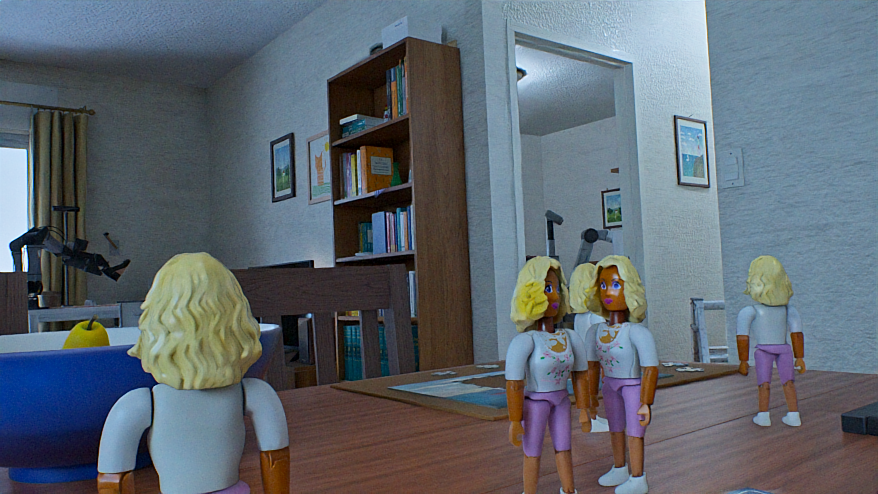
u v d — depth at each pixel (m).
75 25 4.342
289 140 4.497
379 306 1.205
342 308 1.170
